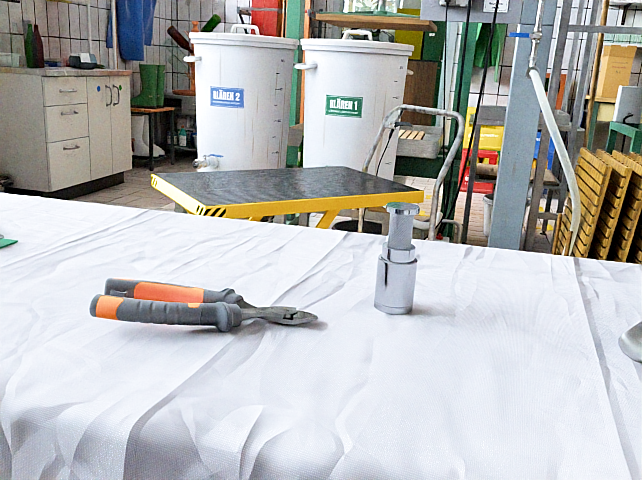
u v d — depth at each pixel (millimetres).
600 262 776
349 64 2521
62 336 501
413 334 544
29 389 413
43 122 3747
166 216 872
